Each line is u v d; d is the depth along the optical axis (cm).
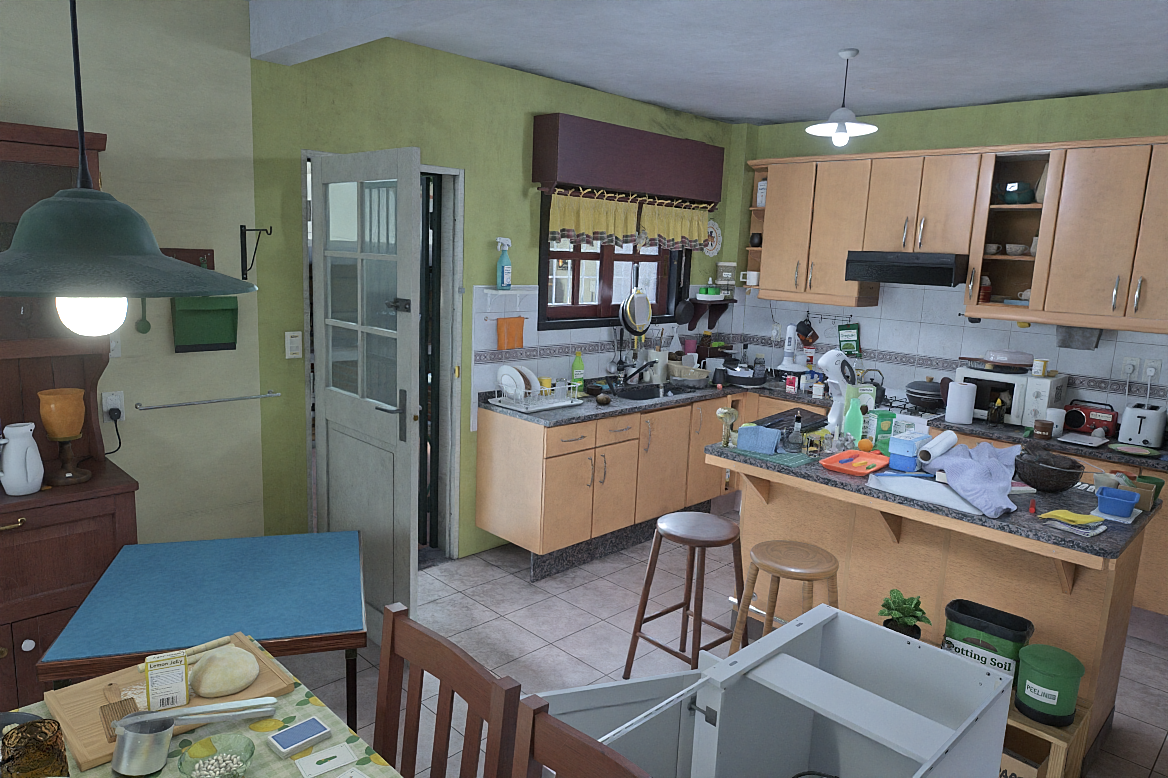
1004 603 267.6
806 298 489.4
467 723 143.3
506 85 393.6
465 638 333.6
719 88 420.8
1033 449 283.7
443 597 371.3
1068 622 254.1
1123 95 388.2
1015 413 397.8
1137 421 366.6
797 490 320.9
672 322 516.2
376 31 257.3
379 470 310.9
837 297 474.6
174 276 80.0
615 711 173.8
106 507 250.4
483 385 411.4
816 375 492.1
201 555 248.5
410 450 291.6
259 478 332.6
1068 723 222.9
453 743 263.2
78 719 143.7
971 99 420.9
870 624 206.0
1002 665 240.8
